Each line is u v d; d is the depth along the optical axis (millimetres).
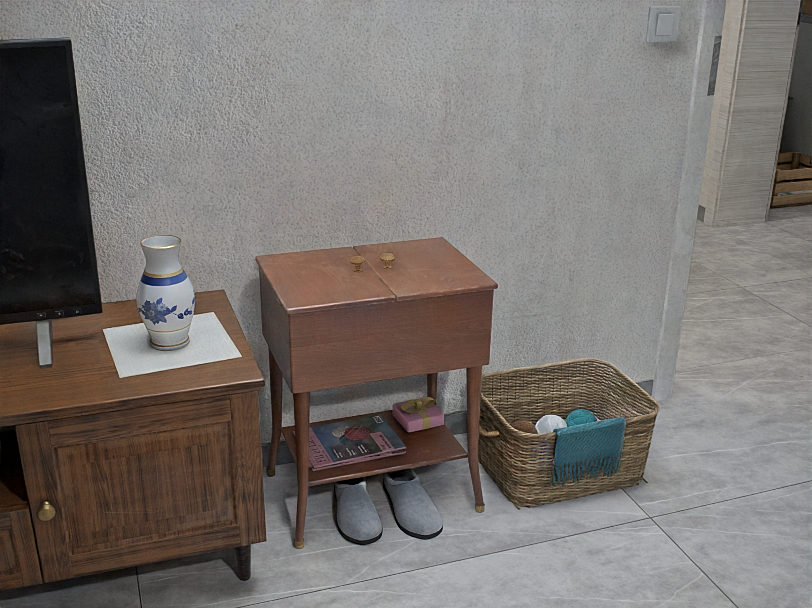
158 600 1954
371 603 1960
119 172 2028
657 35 2331
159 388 1734
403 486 2235
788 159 4948
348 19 2068
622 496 2334
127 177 2038
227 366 1822
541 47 2248
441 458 2207
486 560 2097
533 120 2316
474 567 2073
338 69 2104
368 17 2081
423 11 2118
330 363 1972
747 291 3621
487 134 2289
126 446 1750
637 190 2500
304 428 2024
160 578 2019
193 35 1970
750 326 3312
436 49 2162
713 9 2349
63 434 1693
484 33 2187
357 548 2129
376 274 2081
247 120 2079
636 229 2547
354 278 2046
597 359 2554
